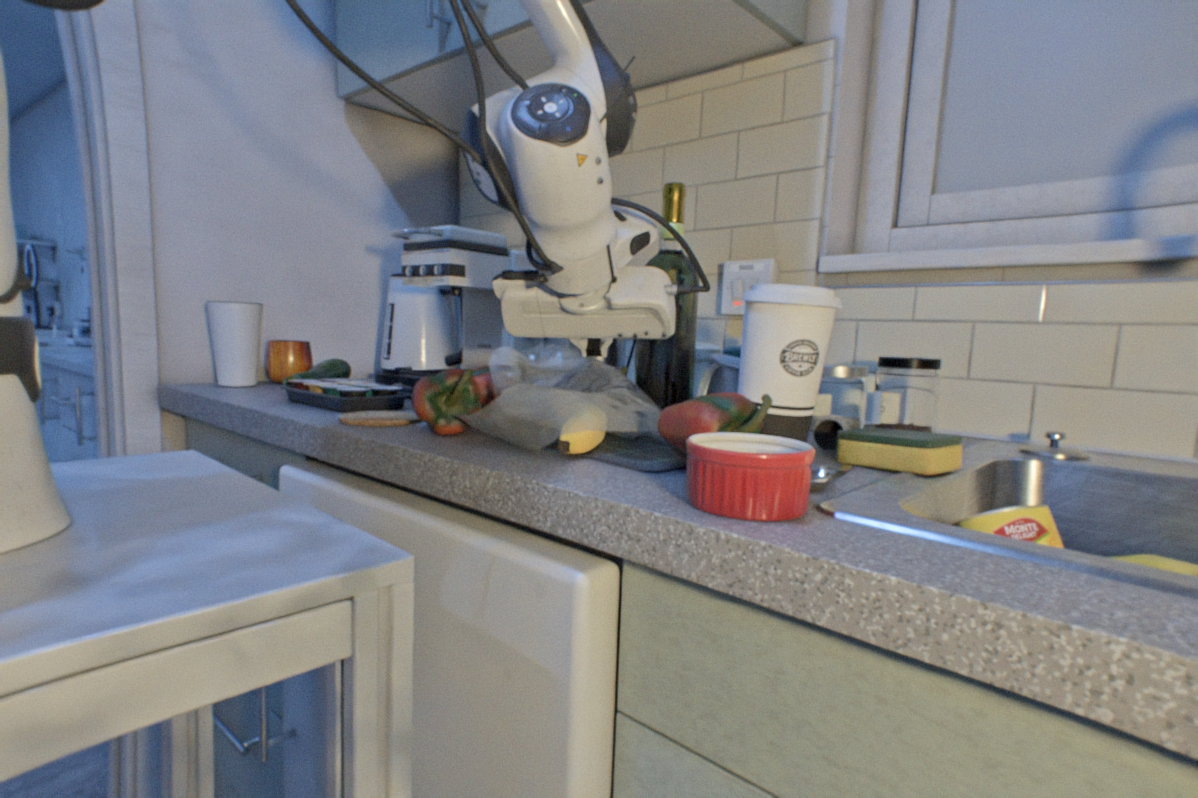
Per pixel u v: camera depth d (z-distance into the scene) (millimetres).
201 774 750
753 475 446
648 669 528
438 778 666
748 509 449
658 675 521
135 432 1174
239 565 404
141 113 1132
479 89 591
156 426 1196
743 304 1074
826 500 504
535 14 654
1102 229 879
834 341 1011
